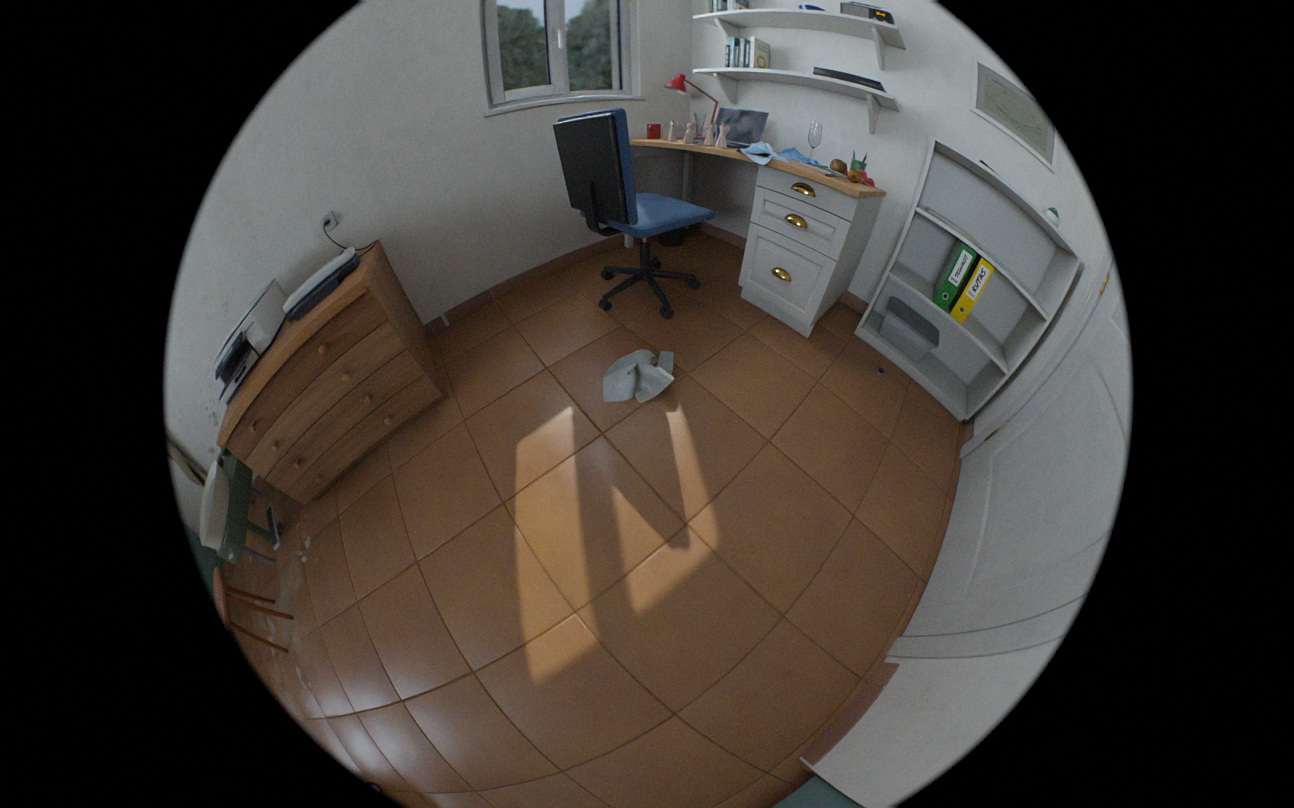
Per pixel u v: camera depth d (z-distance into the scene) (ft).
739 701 1.401
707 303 4.586
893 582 1.856
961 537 1.650
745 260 3.984
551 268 5.288
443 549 2.218
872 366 3.725
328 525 2.048
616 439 3.071
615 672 1.642
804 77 2.084
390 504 2.433
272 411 1.263
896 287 3.675
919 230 2.776
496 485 2.712
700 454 2.948
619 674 1.630
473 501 2.582
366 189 2.041
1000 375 2.087
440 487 2.646
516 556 2.270
